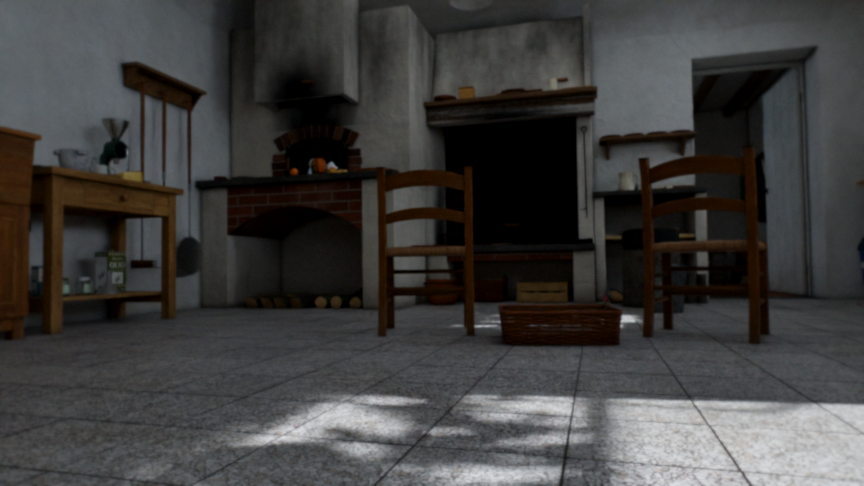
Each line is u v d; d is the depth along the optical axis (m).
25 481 0.828
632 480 0.804
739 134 8.597
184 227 4.296
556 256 4.471
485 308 4.021
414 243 4.474
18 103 3.073
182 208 4.280
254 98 4.809
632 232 3.947
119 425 1.121
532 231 5.193
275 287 5.046
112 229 3.601
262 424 1.114
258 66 4.485
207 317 3.564
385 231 2.542
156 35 4.060
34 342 2.428
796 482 0.789
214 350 2.128
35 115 3.165
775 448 0.934
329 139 4.604
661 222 4.942
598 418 1.130
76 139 3.414
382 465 0.877
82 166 2.985
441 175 2.510
